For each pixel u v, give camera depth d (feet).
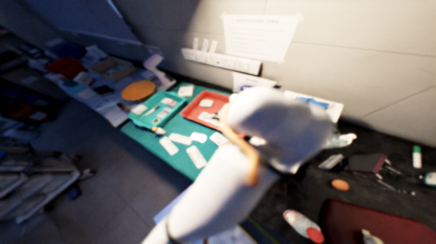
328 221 1.570
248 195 0.381
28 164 3.459
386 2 1.028
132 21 2.807
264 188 0.400
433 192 1.659
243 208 0.390
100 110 3.471
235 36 1.928
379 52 1.311
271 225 1.680
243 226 3.628
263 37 1.740
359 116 2.127
